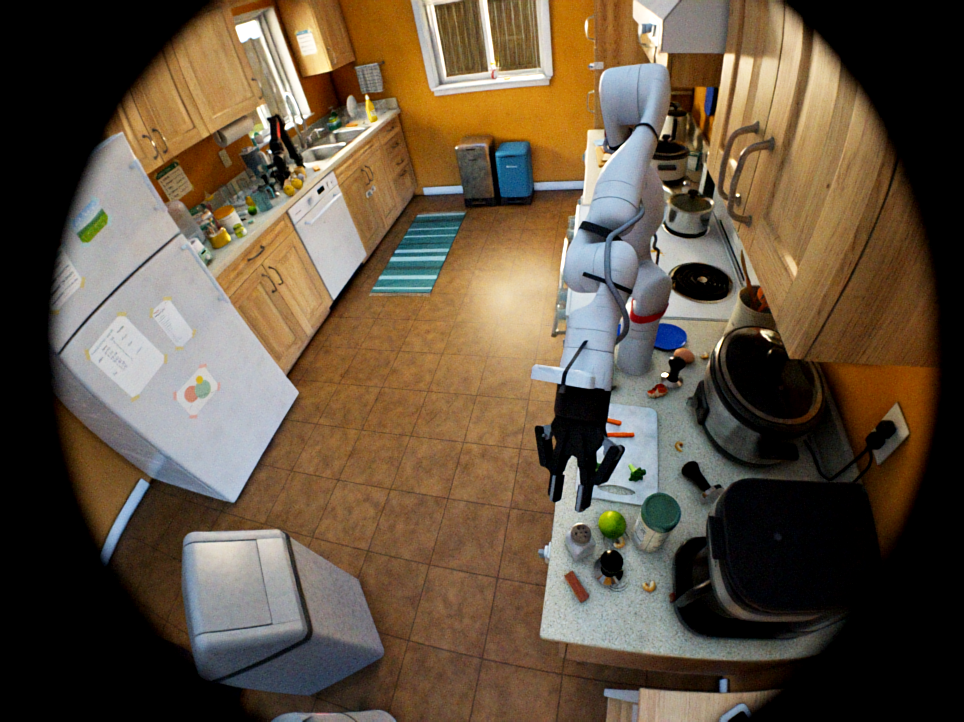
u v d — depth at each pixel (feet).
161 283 4.897
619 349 3.469
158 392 4.930
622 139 2.131
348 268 10.022
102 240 4.016
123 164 4.125
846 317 1.308
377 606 5.074
